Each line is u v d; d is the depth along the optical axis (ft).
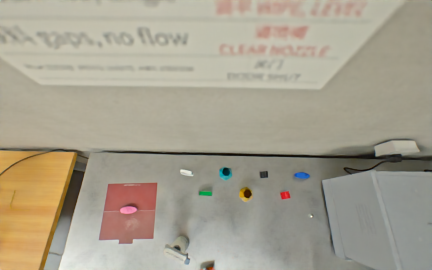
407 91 1.325
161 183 2.866
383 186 1.892
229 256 2.514
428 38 0.903
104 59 1.056
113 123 2.025
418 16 0.799
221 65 1.084
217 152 3.093
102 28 0.863
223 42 0.925
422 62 1.055
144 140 2.575
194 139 2.478
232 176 2.900
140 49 0.980
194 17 0.801
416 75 1.161
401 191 1.873
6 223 2.674
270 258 2.502
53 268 4.063
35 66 1.126
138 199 2.780
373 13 0.765
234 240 2.582
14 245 2.574
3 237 2.609
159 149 3.008
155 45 0.953
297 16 0.785
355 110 1.610
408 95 1.372
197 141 2.557
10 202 2.777
